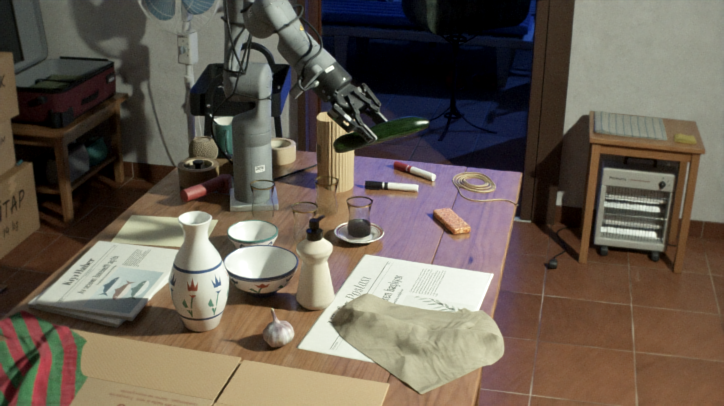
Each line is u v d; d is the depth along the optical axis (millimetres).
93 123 4018
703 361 2940
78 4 4145
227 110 3034
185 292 1613
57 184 3916
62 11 4178
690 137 3395
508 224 2130
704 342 3051
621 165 3590
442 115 5368
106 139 4381
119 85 4253
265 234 2009
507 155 4755
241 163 2150
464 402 1478
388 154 4742
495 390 2801
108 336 1624
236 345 1631
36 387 1452
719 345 3031
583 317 3217
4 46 3924
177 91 4193
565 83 3705
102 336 1624
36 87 3976
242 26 2028
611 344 3047
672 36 3573
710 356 2968
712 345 3032
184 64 4133
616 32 3624
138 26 4115
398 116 5337
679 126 3557
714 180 3751
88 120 3883
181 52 3772
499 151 4810
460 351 1597
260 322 1707
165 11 3739
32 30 4135
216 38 4048
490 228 2108
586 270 3556
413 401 1480
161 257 1913
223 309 1675
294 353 1610
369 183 2313
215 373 1525
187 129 4254
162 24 3711
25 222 3734
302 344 1638
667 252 3708
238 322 1706
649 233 3685
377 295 1810
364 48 6685
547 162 3850
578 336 3097
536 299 3339
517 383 2836
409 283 1857
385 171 2434
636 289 3410
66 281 1805
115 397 1451
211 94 2995
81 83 3834
